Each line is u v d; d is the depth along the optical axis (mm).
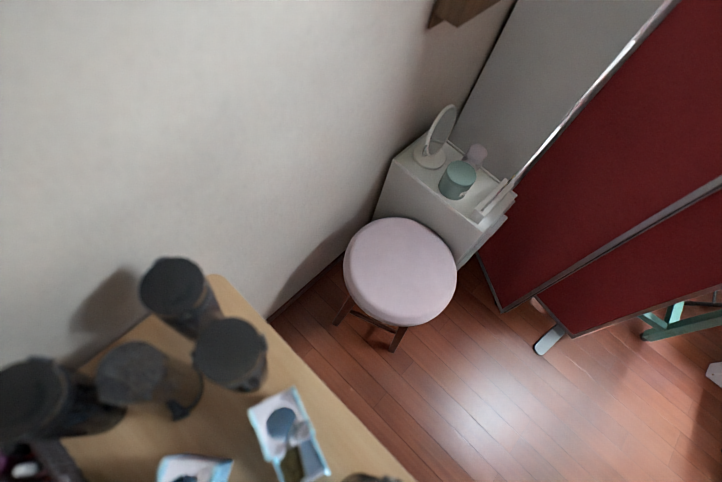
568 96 1073
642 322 1644
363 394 1351
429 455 1290
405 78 859
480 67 1218
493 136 1336
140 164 465
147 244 581
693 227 981
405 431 1314
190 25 390
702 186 773
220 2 397
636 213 916
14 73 310
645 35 831
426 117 1160
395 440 1297
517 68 1126
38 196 395
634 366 1545
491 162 1413
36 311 505
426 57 865
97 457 596
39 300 496
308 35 529
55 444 580
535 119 1185
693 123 772
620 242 980
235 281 933
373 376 1384
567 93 1070
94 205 456
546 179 1179
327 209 1069
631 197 921
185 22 384
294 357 706
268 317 1379
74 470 567
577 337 1568
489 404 1395
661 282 1121
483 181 1148
